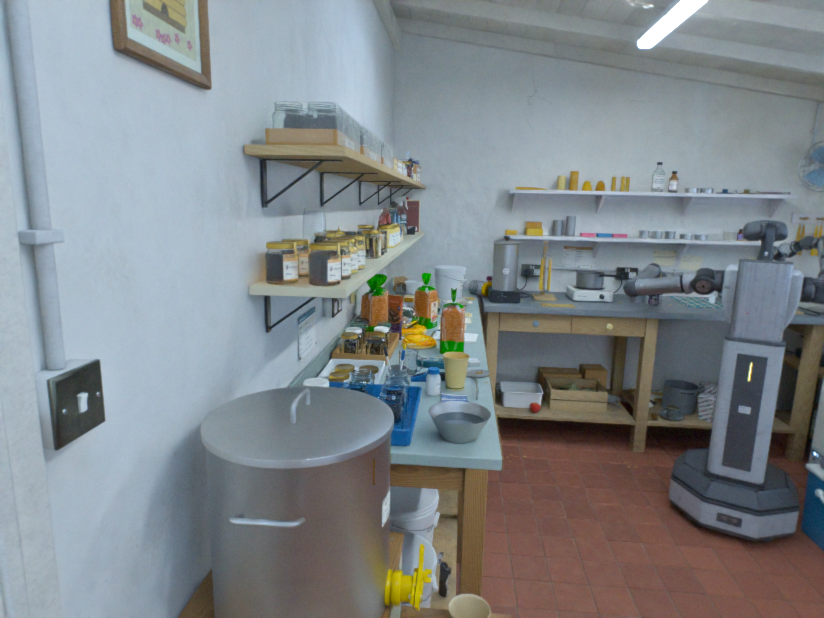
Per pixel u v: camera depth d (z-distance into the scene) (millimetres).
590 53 3500
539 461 3239
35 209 614
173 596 992
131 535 854
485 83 3644
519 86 3628
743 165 3597
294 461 826
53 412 624
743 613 2054
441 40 3618
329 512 866
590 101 3606
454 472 1338
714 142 3586
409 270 3932
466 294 3661
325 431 918
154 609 929
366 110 2716
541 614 2027
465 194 3792
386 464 964
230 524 878
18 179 609
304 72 1665
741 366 2432
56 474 686
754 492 2445
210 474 905
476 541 1350
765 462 2458
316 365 1870
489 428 1479
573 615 2025
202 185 1041
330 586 892
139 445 865
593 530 2560
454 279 3450
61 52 667
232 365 1212
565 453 3351
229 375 1198
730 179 3620
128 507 843
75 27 689
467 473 1318
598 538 2499
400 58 3663
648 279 2833
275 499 842
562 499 2824
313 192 1815
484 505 1330
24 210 619
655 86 3554
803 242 2918
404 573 1582
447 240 3865
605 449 3419
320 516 860
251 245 1298
